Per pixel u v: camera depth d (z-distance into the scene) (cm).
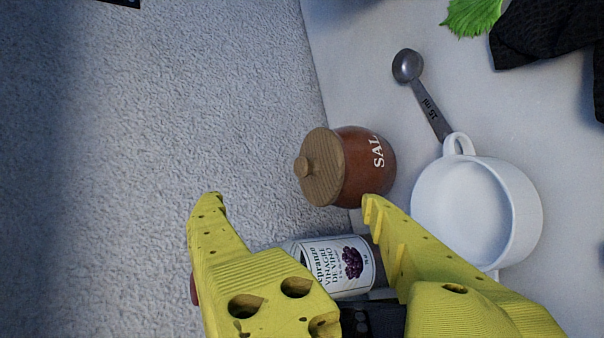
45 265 37.8
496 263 29.7
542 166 31.4
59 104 44.6
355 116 54.4
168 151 48.5
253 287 6.4
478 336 5.7
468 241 36.7
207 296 7.1
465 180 37.0
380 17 49.6
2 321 34.8
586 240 28.6
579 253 29.0
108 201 42.9
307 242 39.8
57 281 37.8
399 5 46.4
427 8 42.5
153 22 55.4
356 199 44.5
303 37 69.5
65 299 37.5
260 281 6.6
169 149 48.7
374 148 43.7
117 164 44.9
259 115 57.7
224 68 58.1
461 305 6.3
